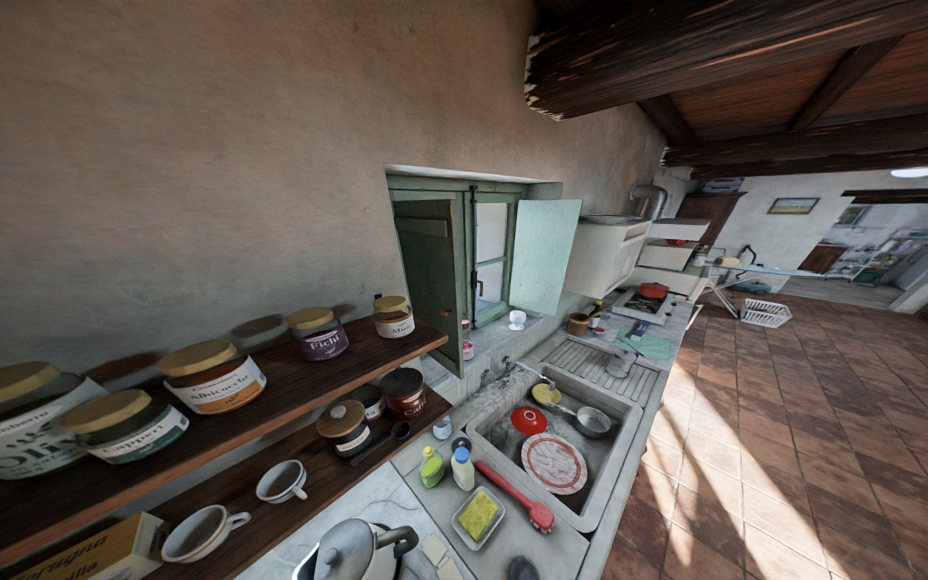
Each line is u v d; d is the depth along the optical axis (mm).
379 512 654
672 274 1974
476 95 519
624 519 1176
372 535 480
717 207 3243
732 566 1021
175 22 247
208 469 434
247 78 293
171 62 254
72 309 271
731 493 1274
